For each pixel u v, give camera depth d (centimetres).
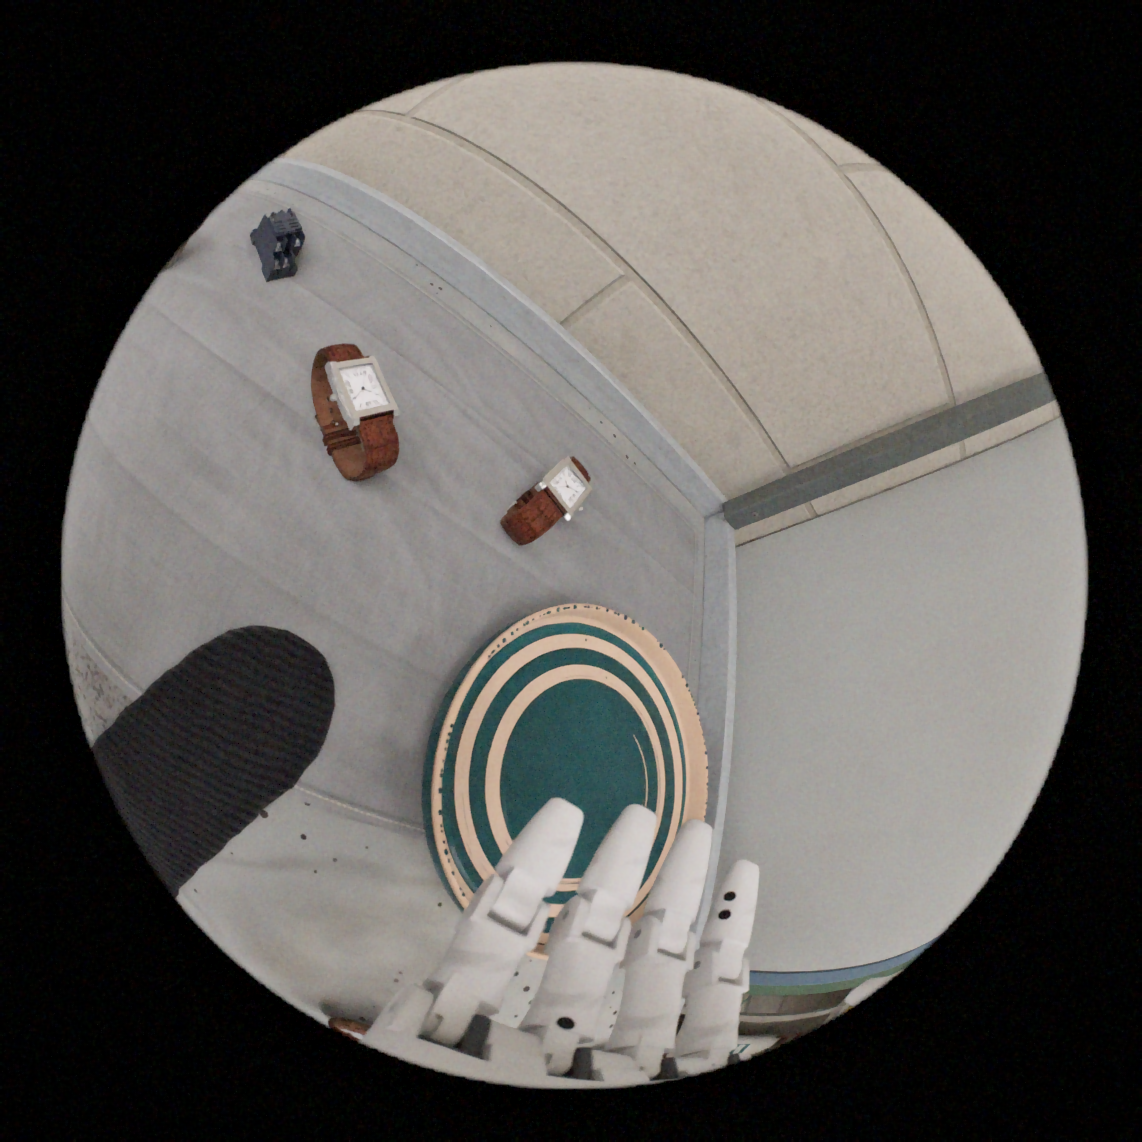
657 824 25.7
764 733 37.1
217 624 12.9
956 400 26.7
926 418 27.4
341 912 12.2
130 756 7.5
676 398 37.3
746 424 37.8
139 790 7.2
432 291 26.6
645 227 24.3
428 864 16.0
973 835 15.8
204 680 11.5
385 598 18.9
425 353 24.4
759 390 34.3
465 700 19.1
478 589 22.8
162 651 10.6
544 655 23.4
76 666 5.9
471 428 25.6
